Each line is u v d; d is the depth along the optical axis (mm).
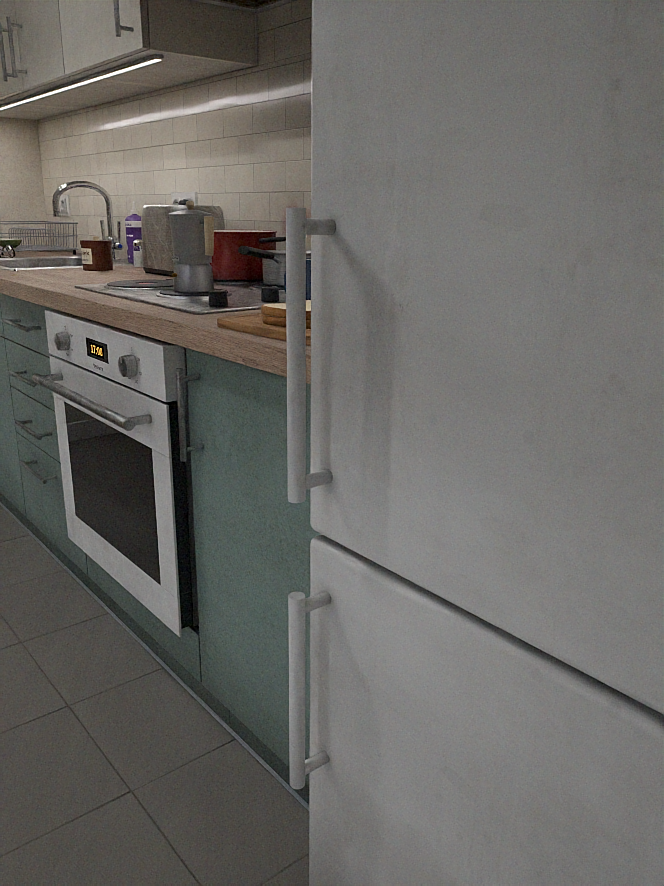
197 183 2264
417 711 873
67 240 3160
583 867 719
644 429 587
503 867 807
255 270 1809
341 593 949
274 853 1312
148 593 1554
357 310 826
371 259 793
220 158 2141
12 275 2053
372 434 845
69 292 1656
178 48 1786
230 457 1264
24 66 2323
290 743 1001
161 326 1287
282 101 1876
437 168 701
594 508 636
